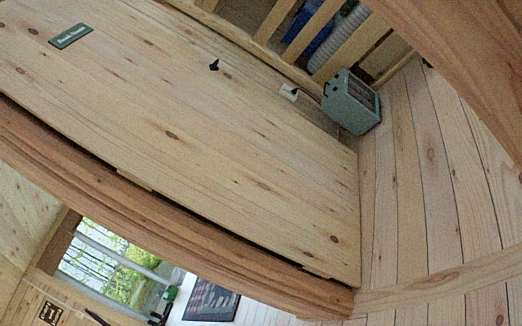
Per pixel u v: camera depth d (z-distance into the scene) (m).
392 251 1.050
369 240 1.207
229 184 1.035
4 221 2.135
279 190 1.154
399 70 1.715
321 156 1.456
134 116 0.973
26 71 0.800
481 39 0.218
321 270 1.026
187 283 3.665
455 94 1.146
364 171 1.533
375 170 1.451
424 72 1.454
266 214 1.046
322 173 1.377
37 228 3.125
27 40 0.863
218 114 1.222
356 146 1.751
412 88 1.494
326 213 1.225
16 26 0.860
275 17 1.634
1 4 0.860
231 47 1.798
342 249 1.148
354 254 1.169
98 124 0.870
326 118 1.933
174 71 1.230
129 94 1.015
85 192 0.788
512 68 0.224
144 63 1.155
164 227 0.857
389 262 1.032
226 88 1.360
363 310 1.001
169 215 0.892
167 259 1.043
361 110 1.581
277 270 0.988
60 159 0.771
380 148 1.505
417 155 1.207
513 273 0.573
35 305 3.025
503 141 0.332
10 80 0.744
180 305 3.382
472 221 0.791
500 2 0.198
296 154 1.352
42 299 3.127
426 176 1.093
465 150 0.960
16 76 0.766
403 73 1.667
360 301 1.044
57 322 3.067
